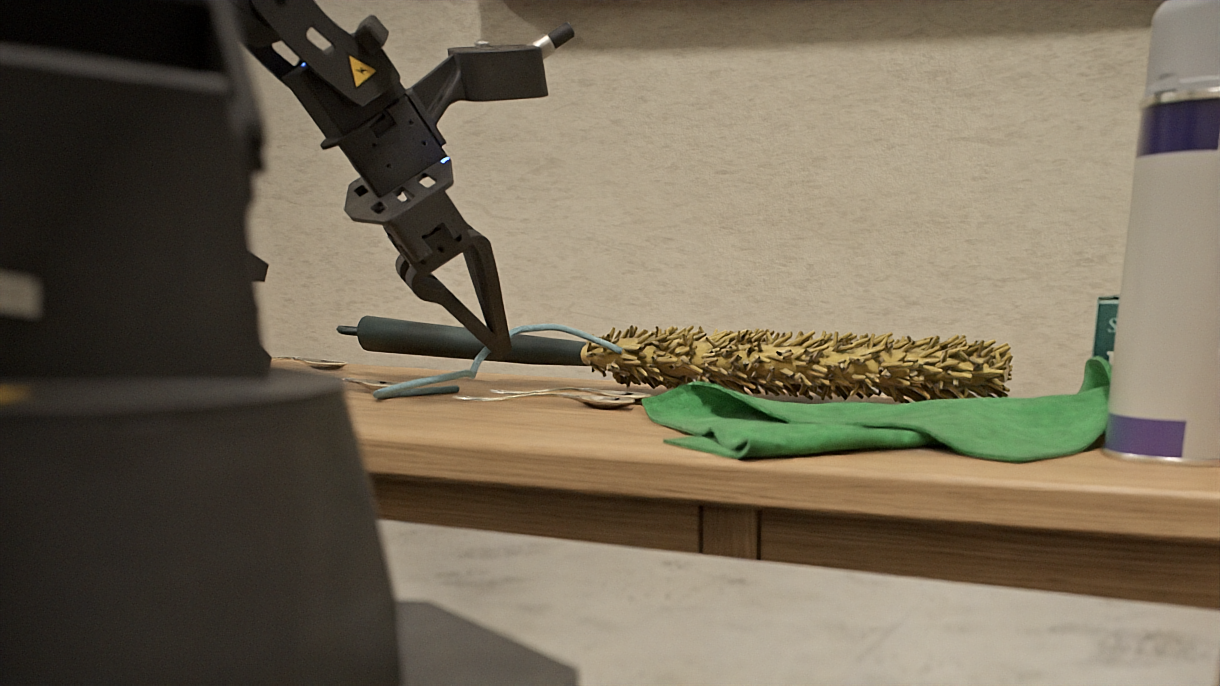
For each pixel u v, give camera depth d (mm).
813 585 433
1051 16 783
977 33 798
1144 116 536
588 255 920
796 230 866
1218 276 526
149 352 252
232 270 257
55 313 242
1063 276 819
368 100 670
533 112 905
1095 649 365
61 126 237
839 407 663
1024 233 820
